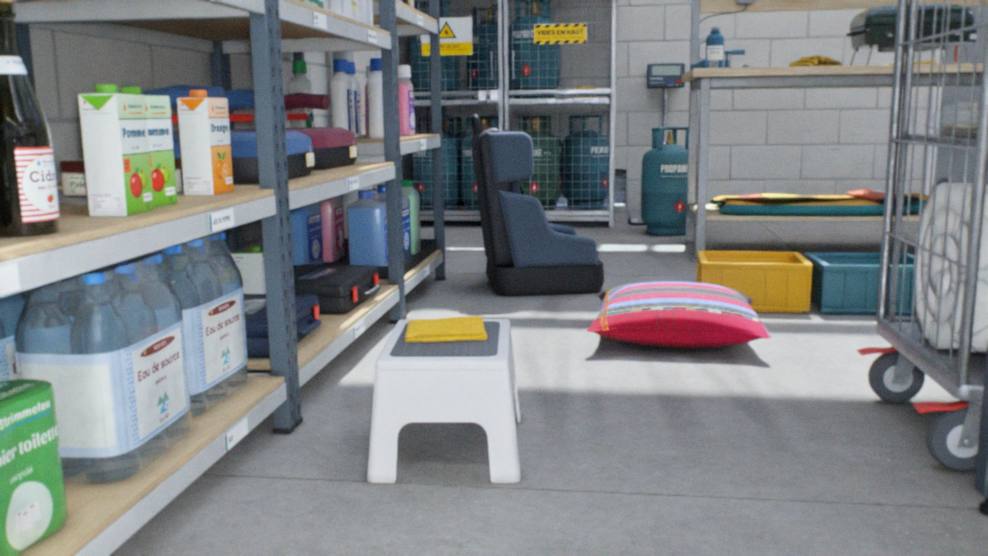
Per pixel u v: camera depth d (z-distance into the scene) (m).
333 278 2.549
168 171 1.515
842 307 2.952
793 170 5.778
